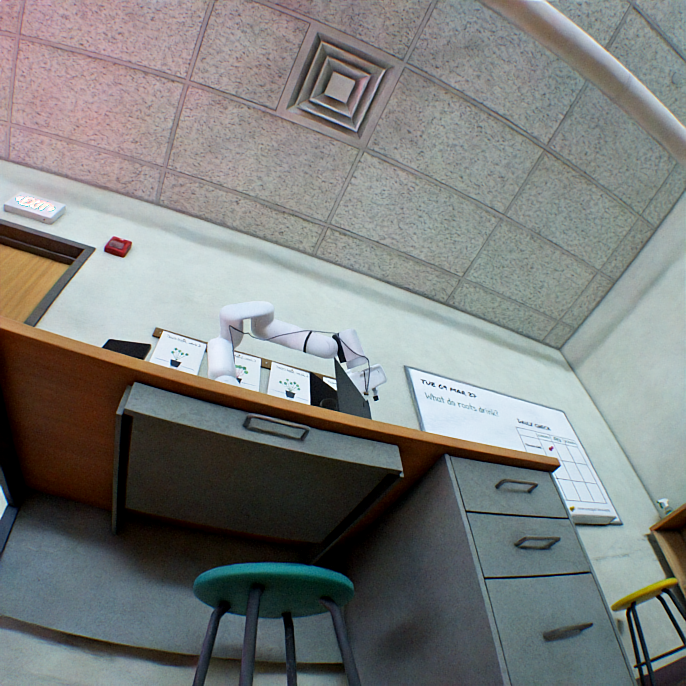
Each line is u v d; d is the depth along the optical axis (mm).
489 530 814
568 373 3528
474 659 629
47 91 2148
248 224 2889
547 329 3679
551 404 2920
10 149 2340
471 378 2702
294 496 921
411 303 3179
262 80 2281
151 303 1973
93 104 2251
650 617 1619
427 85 2343
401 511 1037
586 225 2999
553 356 3670
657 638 1518
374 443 886
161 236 2462
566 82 2306
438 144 2590
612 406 3091
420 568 881
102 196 2538
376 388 1445
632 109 2054
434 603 792
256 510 959
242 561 1130
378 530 1112
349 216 2899
